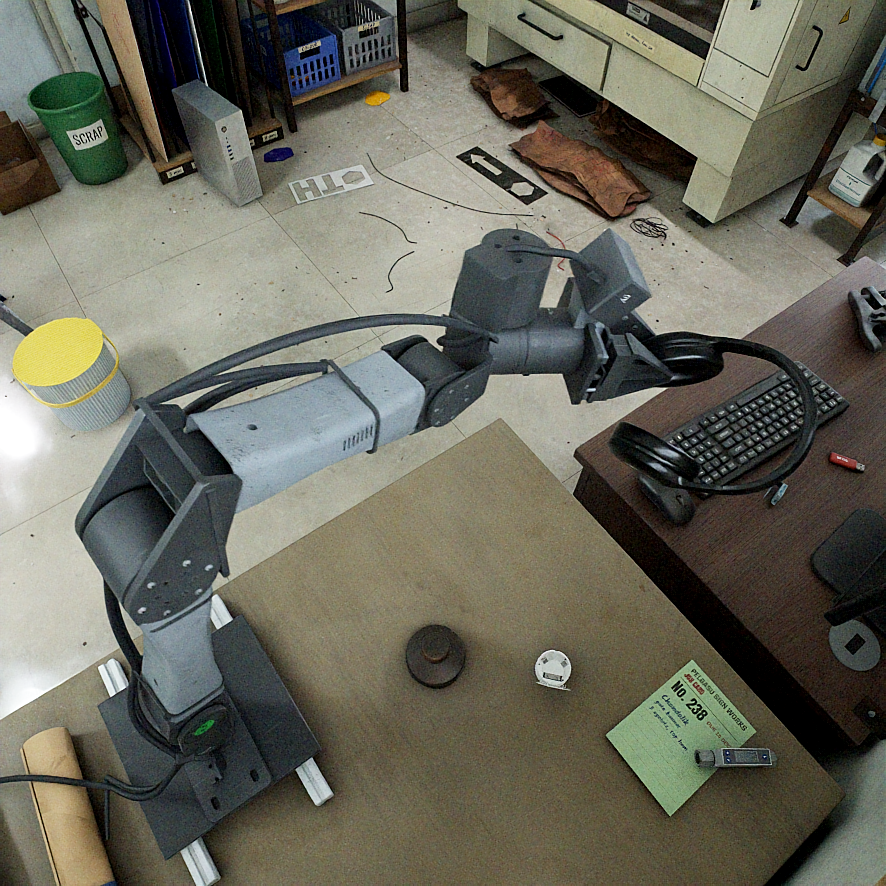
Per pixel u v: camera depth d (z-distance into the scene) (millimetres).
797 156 2506
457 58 3253
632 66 2355
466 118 2942
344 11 3042
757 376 1162
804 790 697
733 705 746
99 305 2274
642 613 810
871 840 607
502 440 950
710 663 776
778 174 2518
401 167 2728
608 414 2032
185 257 2412
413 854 664
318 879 650
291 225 2515
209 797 659
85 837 632
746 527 997
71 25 2481
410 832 676
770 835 673
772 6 1757
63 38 2557
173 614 431
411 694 754
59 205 2587
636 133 2752
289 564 841
